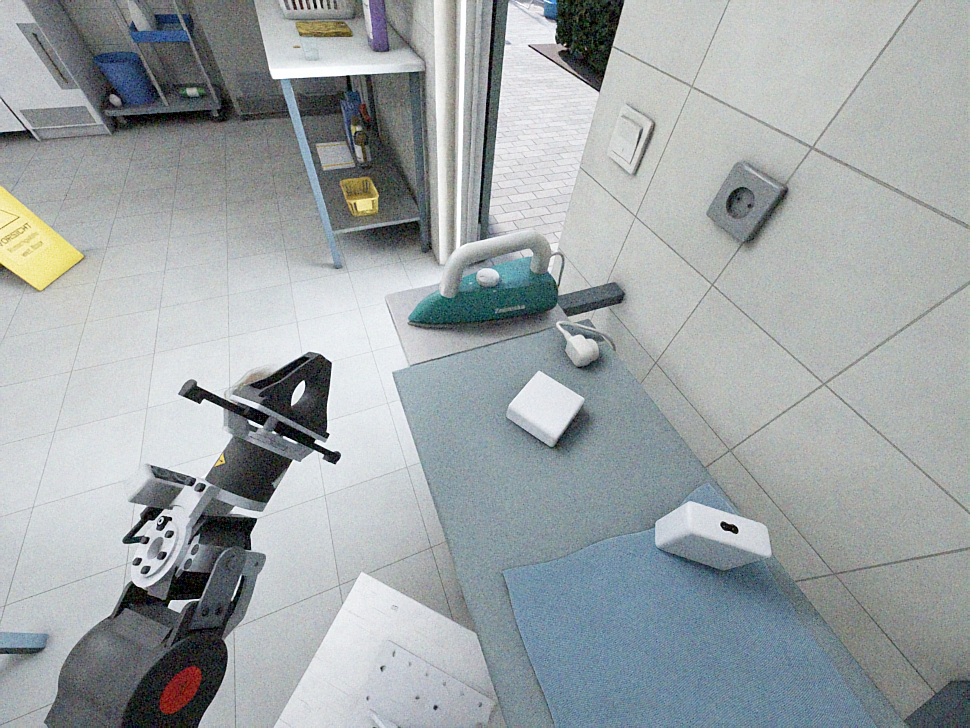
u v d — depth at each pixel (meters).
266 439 0.336
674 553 0.430
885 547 0.461
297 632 1.092
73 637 1.056
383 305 1.919
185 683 0.265
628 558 0.430
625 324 0.797
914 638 0.459
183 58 3.067
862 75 0.372
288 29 1.642
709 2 0.482
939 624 0.432
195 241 2.138
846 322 0.437
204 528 0.301
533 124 3.440
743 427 0.600
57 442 1.388
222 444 1.421
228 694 1.003
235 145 2.856
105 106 2.791
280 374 0.361
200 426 1.460
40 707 0.968
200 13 2.560
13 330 1.685
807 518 0.542
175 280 1.938
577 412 0.532
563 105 3.775
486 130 1.633
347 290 1.970
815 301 0.461
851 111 0.386
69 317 1.749
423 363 0.585
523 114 3.570
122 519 1.245
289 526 1.262
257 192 2.482
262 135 2.983
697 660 0.377
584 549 0.432
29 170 2.477
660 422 0.544
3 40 2.317
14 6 2.239
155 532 0.296
